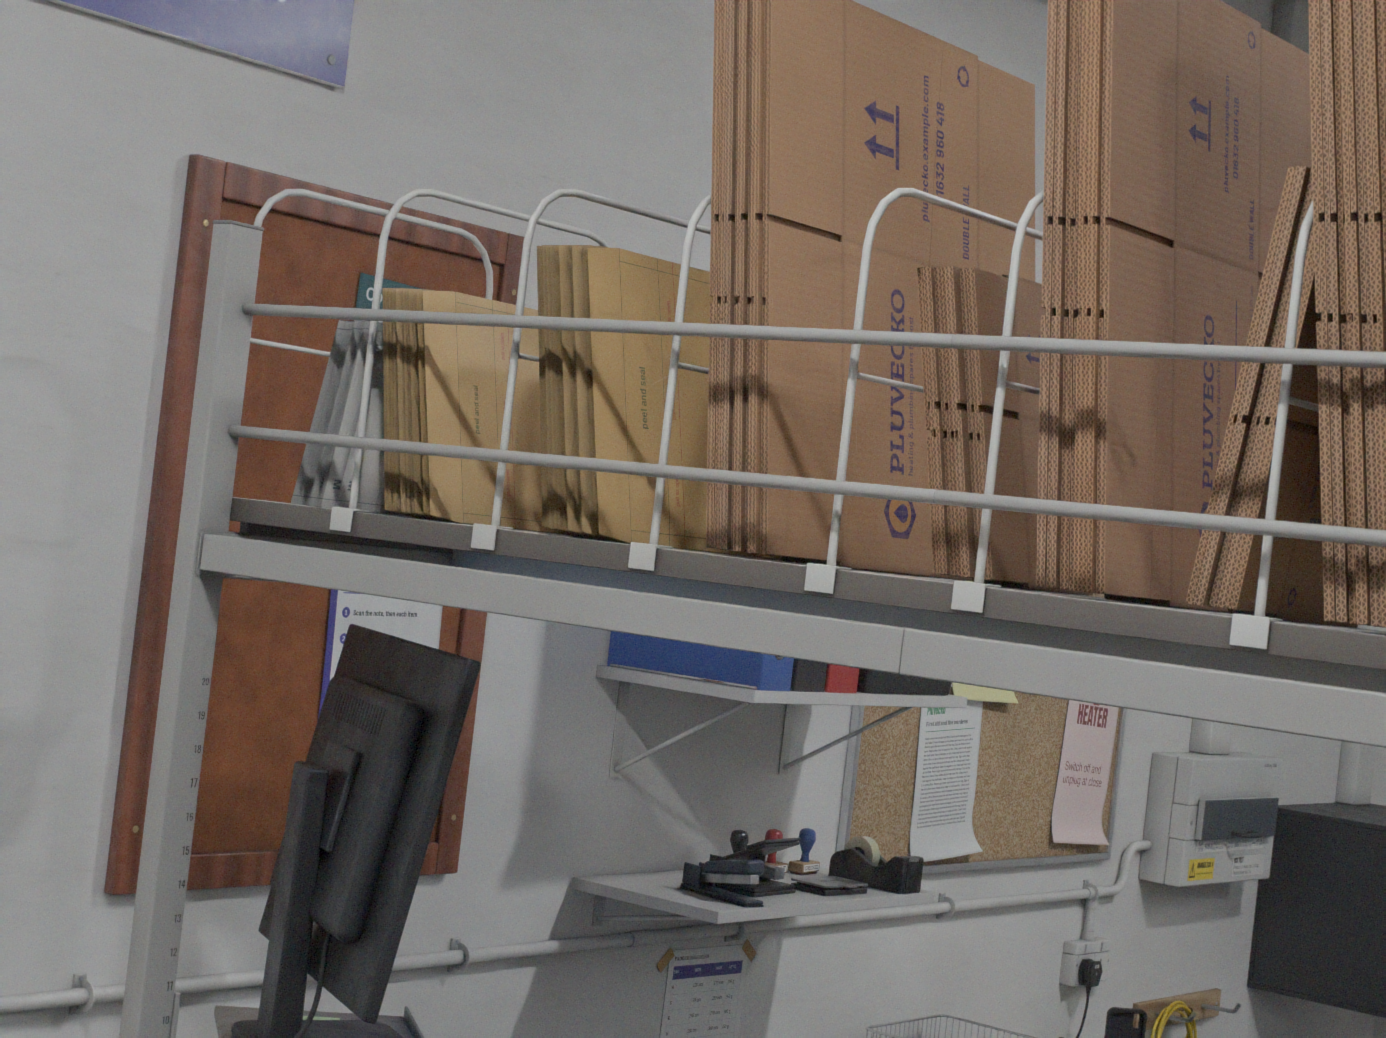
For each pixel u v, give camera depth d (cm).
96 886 285.9
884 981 425.7
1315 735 171.8
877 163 228.8
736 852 358.5
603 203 238.1
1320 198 179.6
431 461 236.8
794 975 403.3
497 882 342.2
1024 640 231.1
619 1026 367.2
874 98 228.9
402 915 236.5
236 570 244.8
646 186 354.9
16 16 266.8
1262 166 217.6
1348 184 178.1
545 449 227.6
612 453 225.6
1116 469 193.8
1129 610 186.2
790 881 376.5
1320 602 200.0
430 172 319.4
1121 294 195.2
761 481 206.9
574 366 226.8
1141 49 199.1
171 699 248.8
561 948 350.8
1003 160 248.0
